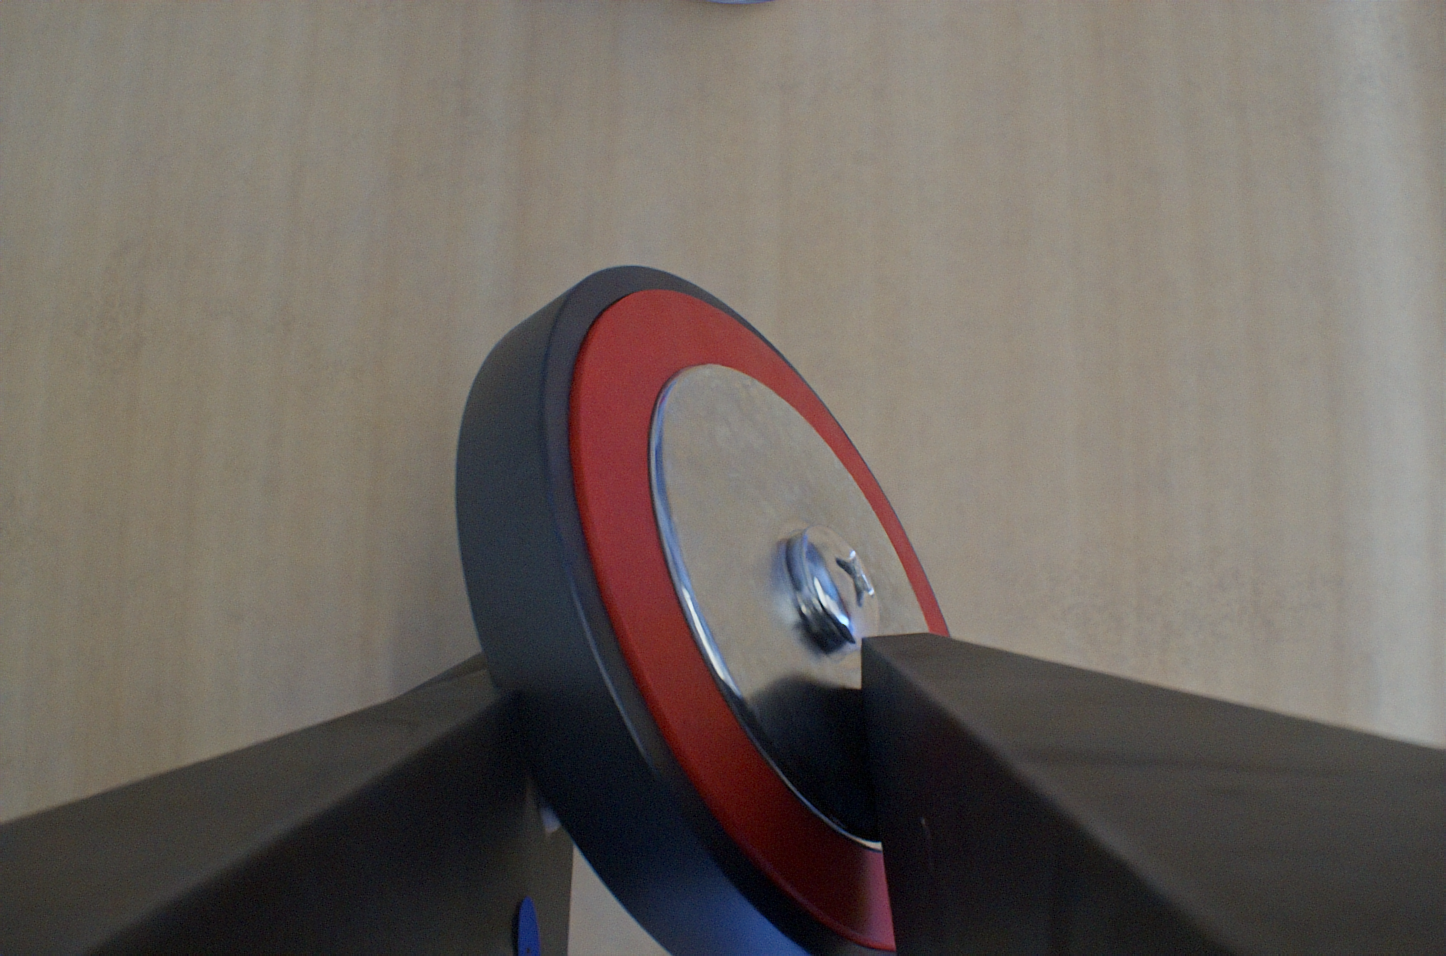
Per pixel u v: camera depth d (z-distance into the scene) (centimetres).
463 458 10.1
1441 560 15.1
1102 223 16.3
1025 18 16.8
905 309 16.6
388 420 17.5
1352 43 16.0
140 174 18.6
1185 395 15.9
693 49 17.5
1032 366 16.2
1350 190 15.8
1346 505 15.4
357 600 17.2
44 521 18.2
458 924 6.7
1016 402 16.2
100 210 18.7
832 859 10.1
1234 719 5.2
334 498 17.5
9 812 17.7
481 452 10.0
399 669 17.0
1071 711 5.9
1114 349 16.1
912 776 8.0
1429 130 15.7
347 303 17.8
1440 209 15.6
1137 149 16.3
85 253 18.6
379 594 17.2
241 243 18.2
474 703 8.3
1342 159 15.9
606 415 10.4
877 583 13.5
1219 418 15.8
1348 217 15.8
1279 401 15.7
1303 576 15.4
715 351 13.0
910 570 15.0
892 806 9.4
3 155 19.1
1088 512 15.9
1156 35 16.5
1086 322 16.2
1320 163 15.9
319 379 17.7
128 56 19.0
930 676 7.8
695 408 11.6
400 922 5.7
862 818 10.6
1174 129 16.3
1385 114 15.9
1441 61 15.8
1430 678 14.9
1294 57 16.2
